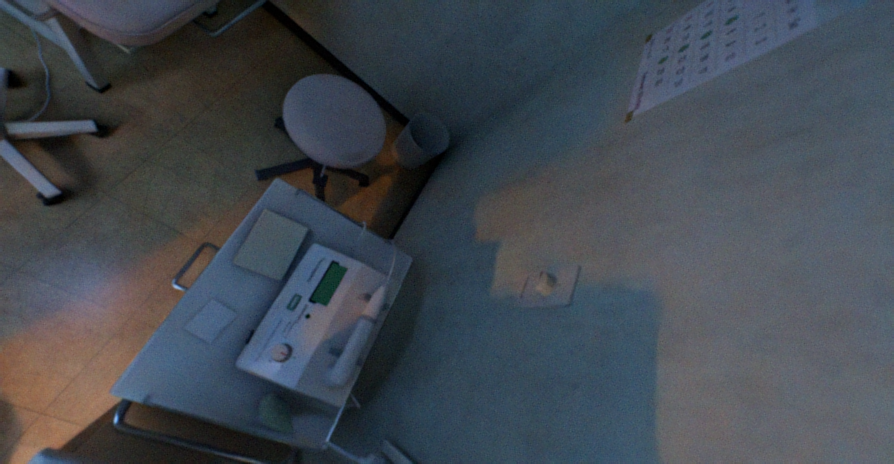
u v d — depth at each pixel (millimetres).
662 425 313
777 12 516
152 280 1141
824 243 301
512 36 1190
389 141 1751
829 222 307
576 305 480
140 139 1196
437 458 512
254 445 877
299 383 562
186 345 562
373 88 1682
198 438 758
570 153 757
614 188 568
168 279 1164
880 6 394
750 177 392
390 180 1710
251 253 625
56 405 974
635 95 688
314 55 1617
